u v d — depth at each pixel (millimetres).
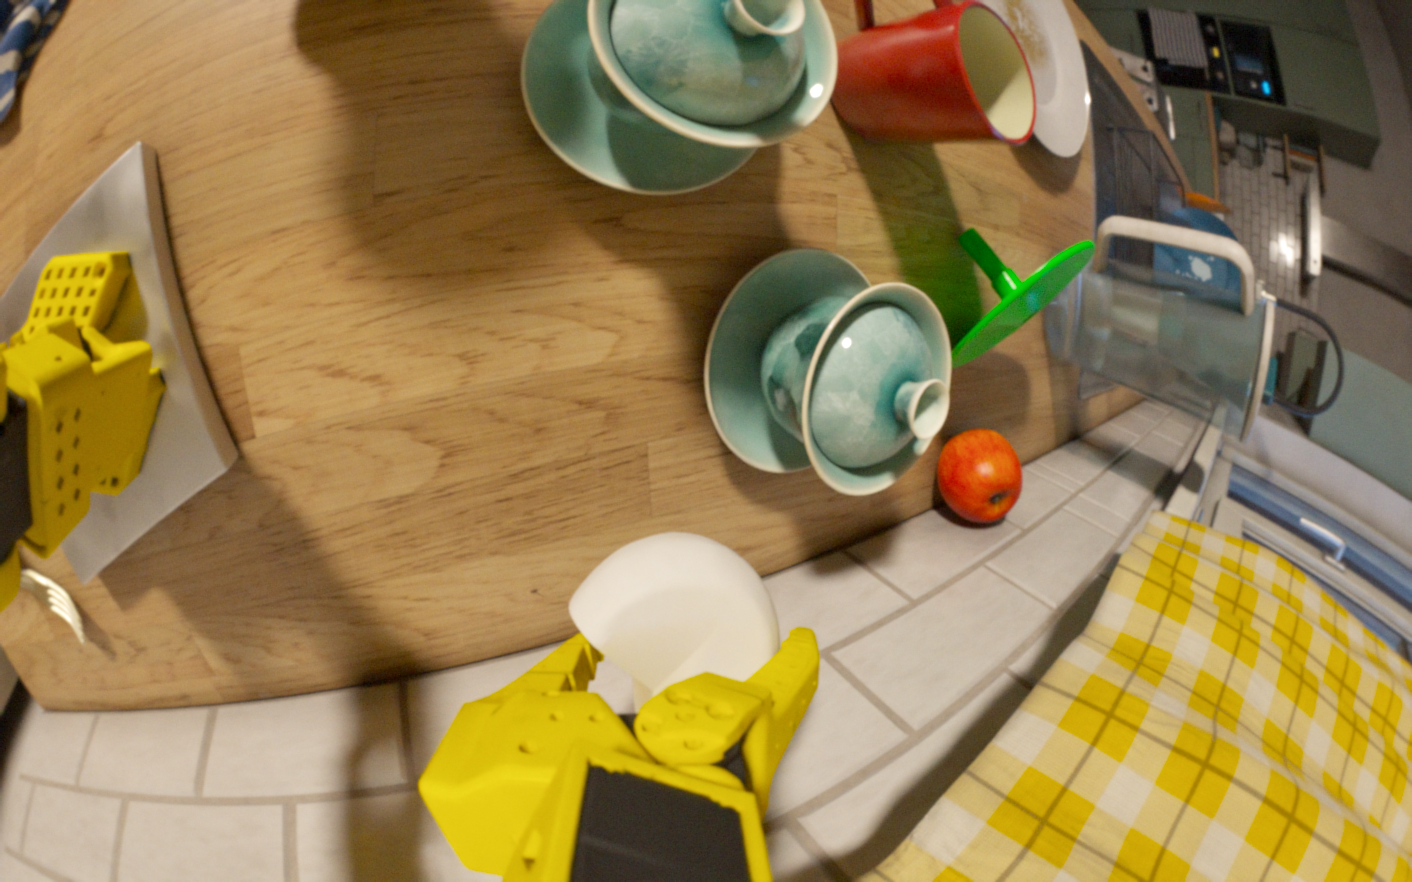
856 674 244
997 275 293
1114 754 102
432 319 182
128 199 65
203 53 64
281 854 98
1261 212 1333
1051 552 328
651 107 125
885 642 263
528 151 175
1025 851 85
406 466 196
